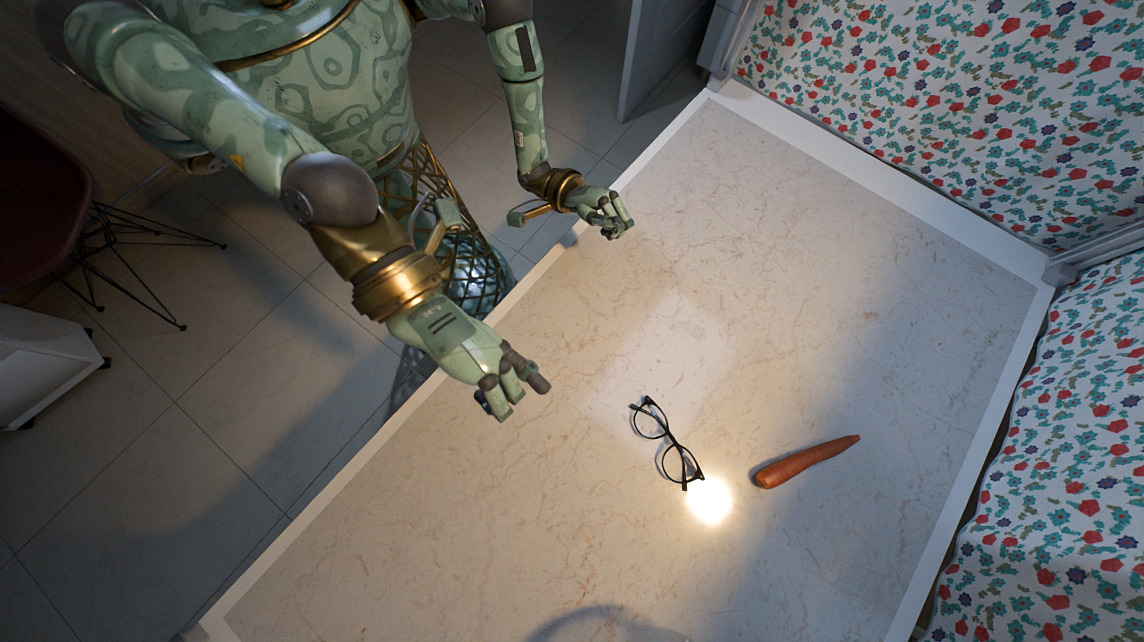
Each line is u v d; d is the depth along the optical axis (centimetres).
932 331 60.6
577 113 175.8
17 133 103.8
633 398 56.7
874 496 52.6
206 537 117.8
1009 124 57.3
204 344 138.1
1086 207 57.9
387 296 24.6
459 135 171.1
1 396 114.3
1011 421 55.9
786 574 49.4
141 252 150.2
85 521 118.7
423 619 47.4
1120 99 48.1
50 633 109.0
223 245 150.2
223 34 41.4
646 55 154.0
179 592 112.9
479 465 53.4
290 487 122.8
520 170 56.7
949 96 58.9
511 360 30.6
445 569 49.2
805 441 54.9
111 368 134.8
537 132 52.0
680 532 50.9
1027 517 46.2
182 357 136.4
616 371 58.0
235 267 148.4
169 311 142.1
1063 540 41.4
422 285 25.8
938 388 57.6
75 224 101.9
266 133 23.0
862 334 60.3
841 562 49.9
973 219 67.8
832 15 60.8
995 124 58.4
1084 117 51.3
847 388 57.5
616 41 191.8
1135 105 47.7
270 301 143.8
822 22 62.2
